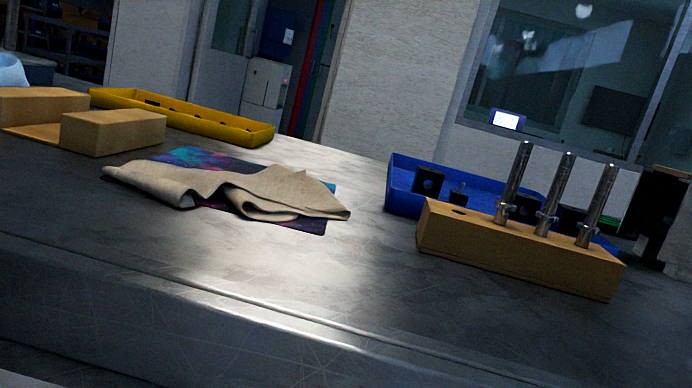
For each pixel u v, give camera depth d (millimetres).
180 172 427
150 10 2692
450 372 178
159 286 184
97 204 352
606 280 429
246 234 372
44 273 182
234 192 426
